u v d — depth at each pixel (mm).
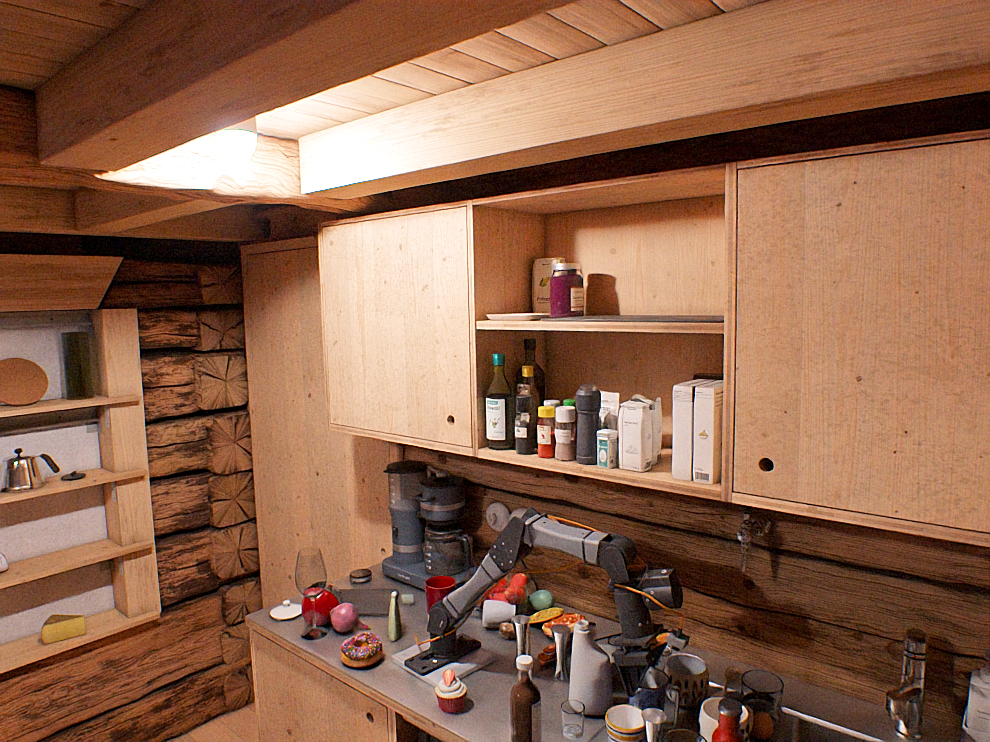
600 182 1355
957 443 996
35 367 2345
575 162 1746
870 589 1371
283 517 2774
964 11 757
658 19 967
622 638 1314
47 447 2416
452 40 690
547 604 1823
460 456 2111
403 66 1148
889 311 1041
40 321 2378
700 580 1619
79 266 2341
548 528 1394
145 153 1158
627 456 1404
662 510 1669
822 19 858
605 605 1807
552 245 1795
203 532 2791
